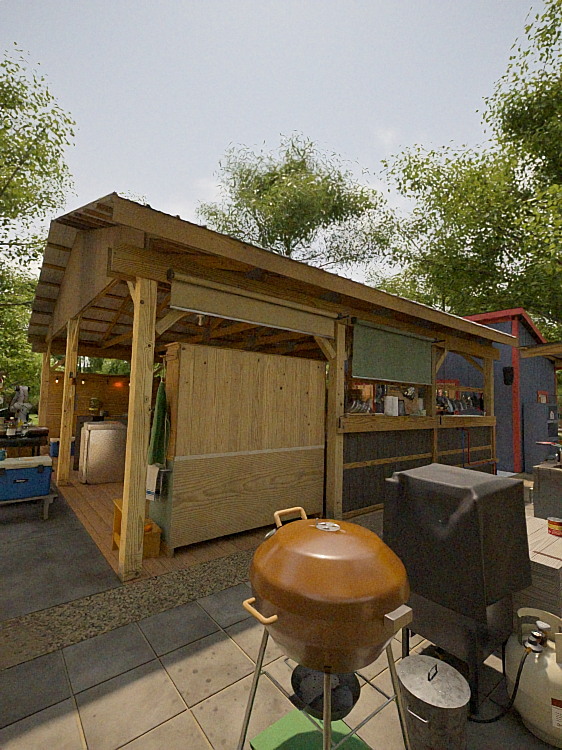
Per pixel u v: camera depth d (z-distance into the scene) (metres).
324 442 4.510
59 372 8.777
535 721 1.596
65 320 6.358
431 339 5.663
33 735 1.566
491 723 1.685
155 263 3.004
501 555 1.859
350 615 1.045
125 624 2.309
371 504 4.779
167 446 3.397
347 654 1.065
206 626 2.300
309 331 4.081
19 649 2.072
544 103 12.208
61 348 8.787
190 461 3.378
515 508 1.992
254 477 3.827
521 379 8.259
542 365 9.209
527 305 14.192
